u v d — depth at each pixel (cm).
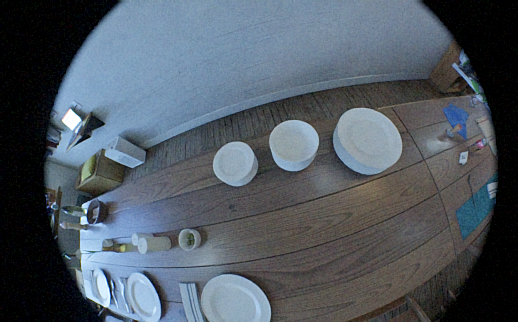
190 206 56.2
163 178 63.3
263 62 117.8
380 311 37.8
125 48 63.5
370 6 70.1
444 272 73.4
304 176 53.8
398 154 42.5
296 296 39.7
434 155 47.3
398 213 43.3
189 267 47.4
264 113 162.7
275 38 97.7
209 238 50.6
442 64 112.1
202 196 57.0
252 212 52.0
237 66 115.6
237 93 145.2
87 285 45.9
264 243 47.6
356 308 34.5
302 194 51.7
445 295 63.3
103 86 78.0
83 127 80.7
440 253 33.7
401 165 48.9
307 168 54.7
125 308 39.9
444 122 51.2
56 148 90.8
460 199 37.9
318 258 43.3
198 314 39.1
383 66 135.5
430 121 52.9
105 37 47.4
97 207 64.9
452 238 34.2
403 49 109.3
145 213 58.3
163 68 93.4
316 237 45.9
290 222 48.9
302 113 155.4
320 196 50.5
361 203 47.2
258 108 166.8
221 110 160.1
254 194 54.2
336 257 42.4
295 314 37.3
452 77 105.9
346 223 45.8
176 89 117.1
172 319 39.3
